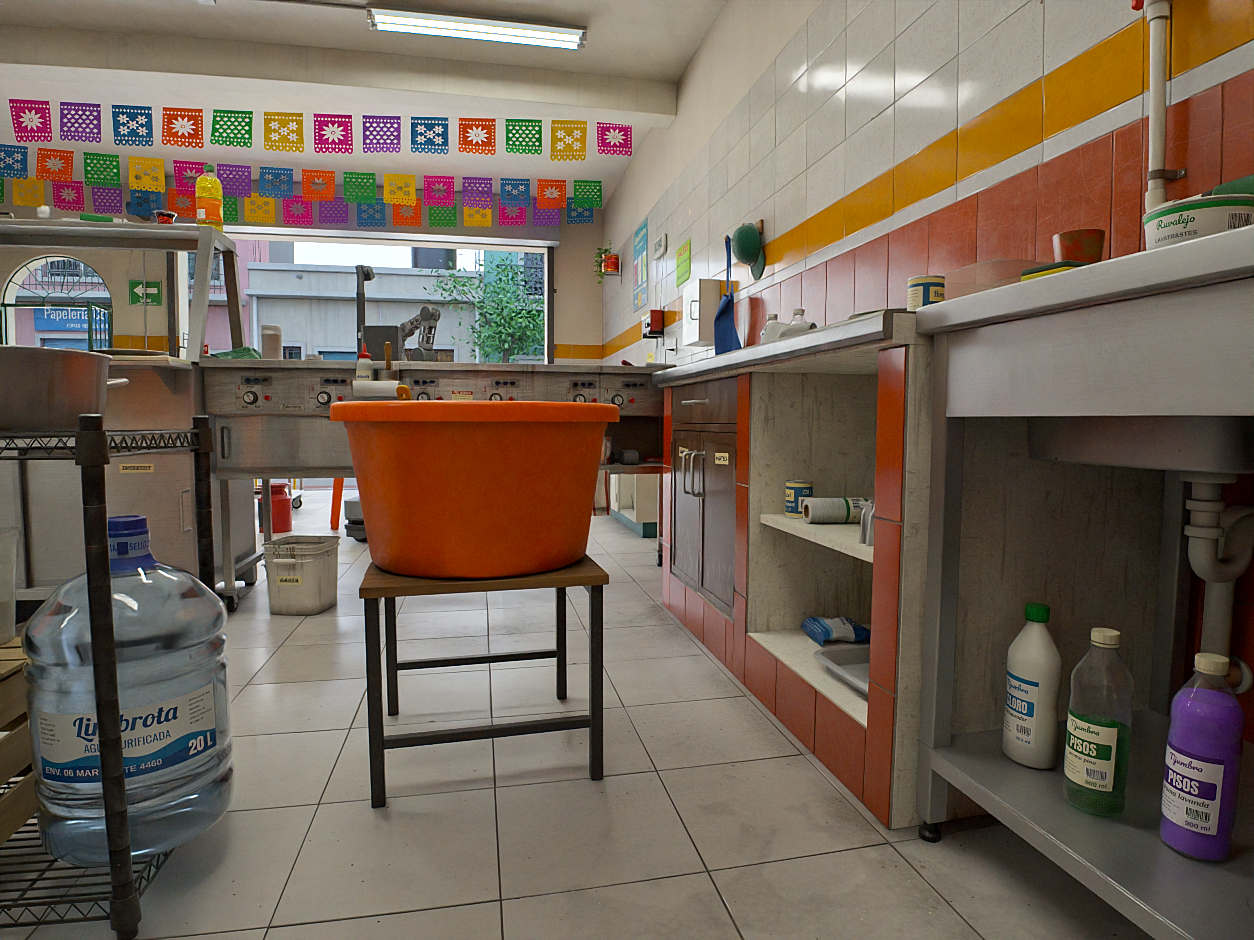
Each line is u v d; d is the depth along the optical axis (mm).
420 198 6394
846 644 1734
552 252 7191
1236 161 1156
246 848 1115
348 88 4165
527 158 5910
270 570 2469
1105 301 792
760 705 1720
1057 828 896
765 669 1703
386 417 1185
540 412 1214
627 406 2706
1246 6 1124
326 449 2499
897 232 2161
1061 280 832
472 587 1258
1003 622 1203
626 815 1233
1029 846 1126
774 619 1849
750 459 1804
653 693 1797
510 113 4542
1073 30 1482
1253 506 1096
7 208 6157
